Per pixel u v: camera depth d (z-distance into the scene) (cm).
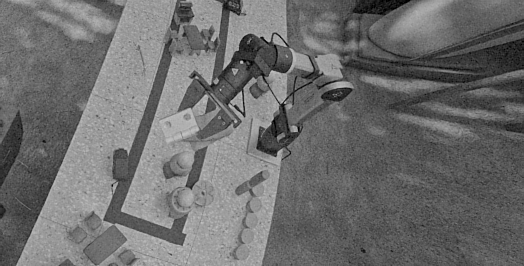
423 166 166.0
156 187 99.2
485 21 164.2
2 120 124.3
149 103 110.7
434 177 163.4
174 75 114.3
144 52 119.0
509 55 191.8
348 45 200.6
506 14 161.0
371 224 154.7
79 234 92.4
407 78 189.9
